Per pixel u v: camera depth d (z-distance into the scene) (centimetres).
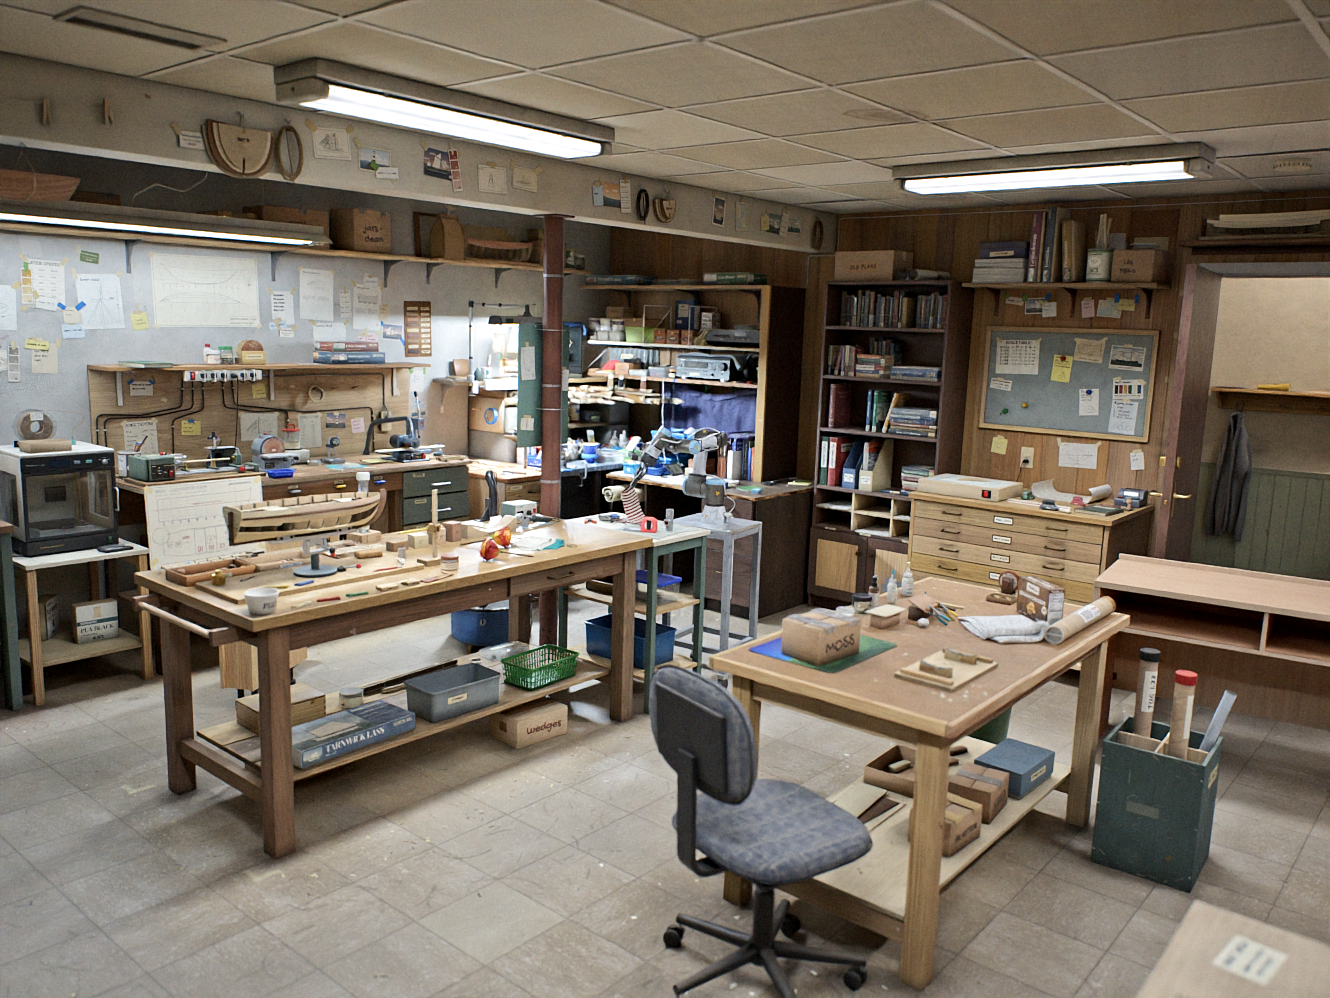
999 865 337.4
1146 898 320.3
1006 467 587.0
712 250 703.1
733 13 236.8
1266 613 381.3
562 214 467.1
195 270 534.2
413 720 374.1
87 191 468.3
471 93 330.0
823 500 640.3
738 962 264.2
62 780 376.5
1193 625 415.6
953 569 536.0
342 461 577.4
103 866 319.6
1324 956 174.5
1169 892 324.2
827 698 274.4
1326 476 600.1
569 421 713.0
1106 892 323.0
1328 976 169.0
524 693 416.9
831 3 227.3
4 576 429.5
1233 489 618.5
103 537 469.6
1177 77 281.8
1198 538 647.7
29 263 476.1
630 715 451.8
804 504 635.9
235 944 282.4
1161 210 520.5
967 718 258.3
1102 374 546.9
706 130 380.0
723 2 229.0
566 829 352.1
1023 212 565.8
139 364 488.0
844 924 301.1
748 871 242.7
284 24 257.7
